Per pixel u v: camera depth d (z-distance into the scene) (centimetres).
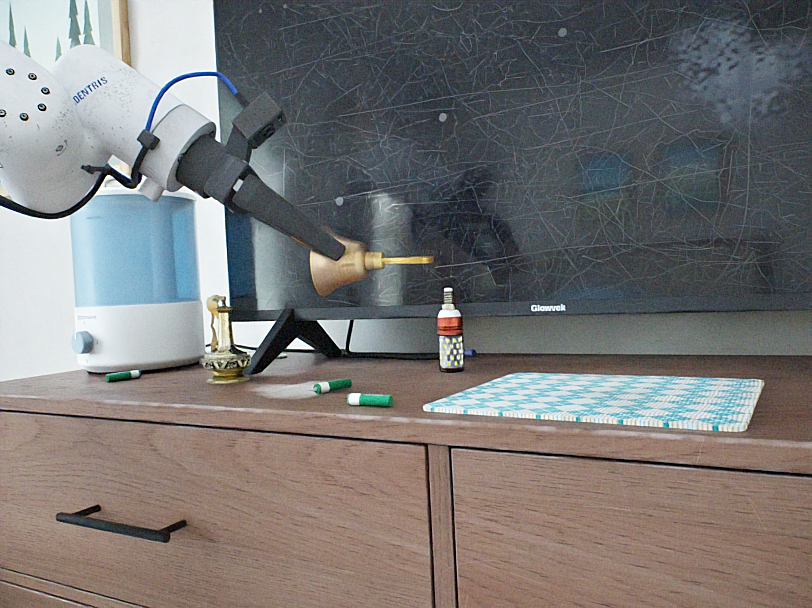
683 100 67.6
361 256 59.3
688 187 67.8
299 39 89.9
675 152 68.2
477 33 77.8
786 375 64.1
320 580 57.6
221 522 62.9
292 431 58.0
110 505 70.4
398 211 83.9
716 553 42.4
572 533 46.8
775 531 40.7
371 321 108.6
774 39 63.5
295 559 58.8
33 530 77.2
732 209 65.9
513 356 90.9
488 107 77.6
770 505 40.8
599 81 71.4
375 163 85.2
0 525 80.3
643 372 70.5
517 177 76.3
